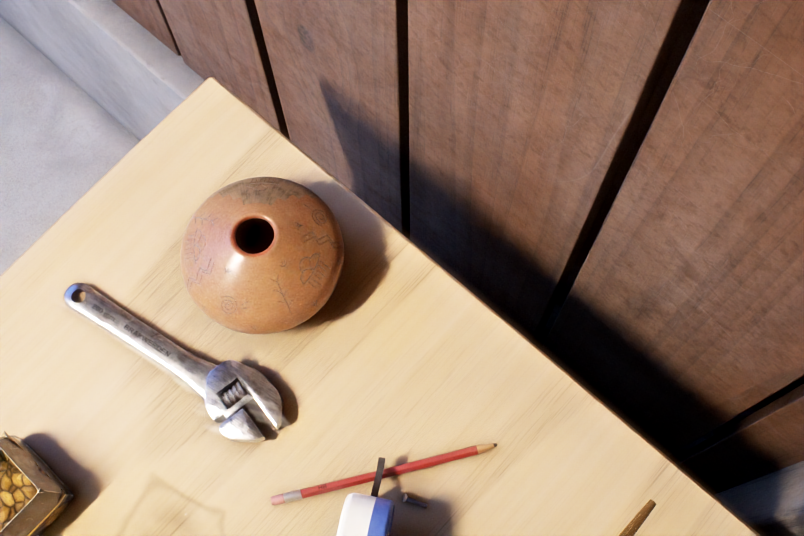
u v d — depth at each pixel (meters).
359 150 1.070
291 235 0.732
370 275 0.796
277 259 0.724
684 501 0.736
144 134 1.738
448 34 0.708
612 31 0.559
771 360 0.734
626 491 0.740
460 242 1.055
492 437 0.754
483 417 0.759
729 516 0.732
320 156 1.196
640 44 0.549
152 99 1.451
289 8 0.897
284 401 0.765
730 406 0.862
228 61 1.160
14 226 1.785
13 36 1.914
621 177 1.426
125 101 1.626
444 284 0.793
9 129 1.848
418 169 0.975
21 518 0.692
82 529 0.735
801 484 0.774
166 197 0.820
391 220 1.187
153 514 0.739
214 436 0.757
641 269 0.782
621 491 0.740
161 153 0.833
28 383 0.772
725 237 0.647
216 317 0.741
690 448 1.146
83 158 1.826
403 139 0.962
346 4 0.800
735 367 0.792
